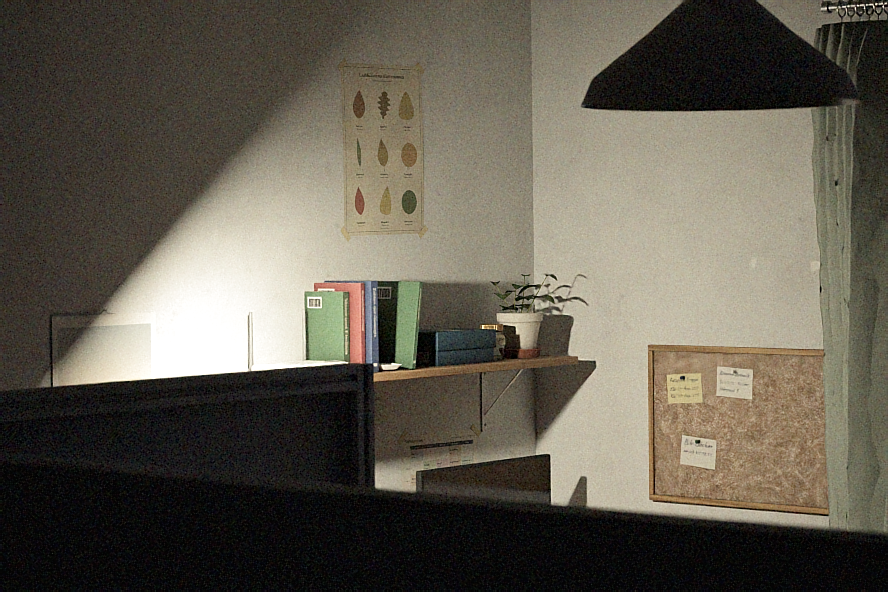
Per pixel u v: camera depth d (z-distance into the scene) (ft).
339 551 6.061
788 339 18.369
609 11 19.406
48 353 15.846
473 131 19.363
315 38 17.863
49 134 15.830
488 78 19.509
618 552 5.464
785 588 5.162
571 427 19.814
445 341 18.228
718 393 18.770
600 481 19.631
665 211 19.101
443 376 19.099
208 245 17.006
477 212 19.417
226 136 17.135
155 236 16.598
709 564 5.285
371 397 11.749
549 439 19.974
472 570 5.749
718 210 18.761
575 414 19.781
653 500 19.278
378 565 5.976
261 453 11.360
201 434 11.048
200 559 6.405
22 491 6.907
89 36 16.096
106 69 16.221
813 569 5.110
